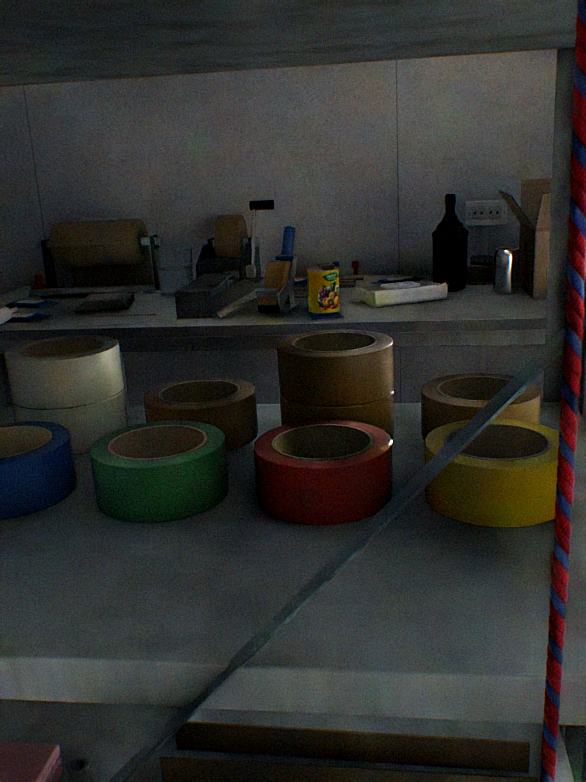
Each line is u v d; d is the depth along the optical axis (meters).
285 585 0.520
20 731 0.986
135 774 0.907
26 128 2.533
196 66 0.733
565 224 0.799
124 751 0.944
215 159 2.484
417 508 0.619
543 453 0.589
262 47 0.624
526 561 0.533
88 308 2.137
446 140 2.379
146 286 2.391
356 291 2.079
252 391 0.780
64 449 0.667
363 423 0.673
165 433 0.694
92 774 0.911
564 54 0.754
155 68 0.732
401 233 2.477
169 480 0.610
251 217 2.523
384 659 0.440
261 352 2.652
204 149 2.479
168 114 2.462
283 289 1.979
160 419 0.751
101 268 2.594
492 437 0.657
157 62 0.686
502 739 0.930
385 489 0.618
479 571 0.524
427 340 1.868
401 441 0.761
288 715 0.989
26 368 0.748
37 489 0.645
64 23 0.468
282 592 0.512
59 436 0.682
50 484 0.654
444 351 2.570
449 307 1.963
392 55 0.730
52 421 0.759
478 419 0.379
